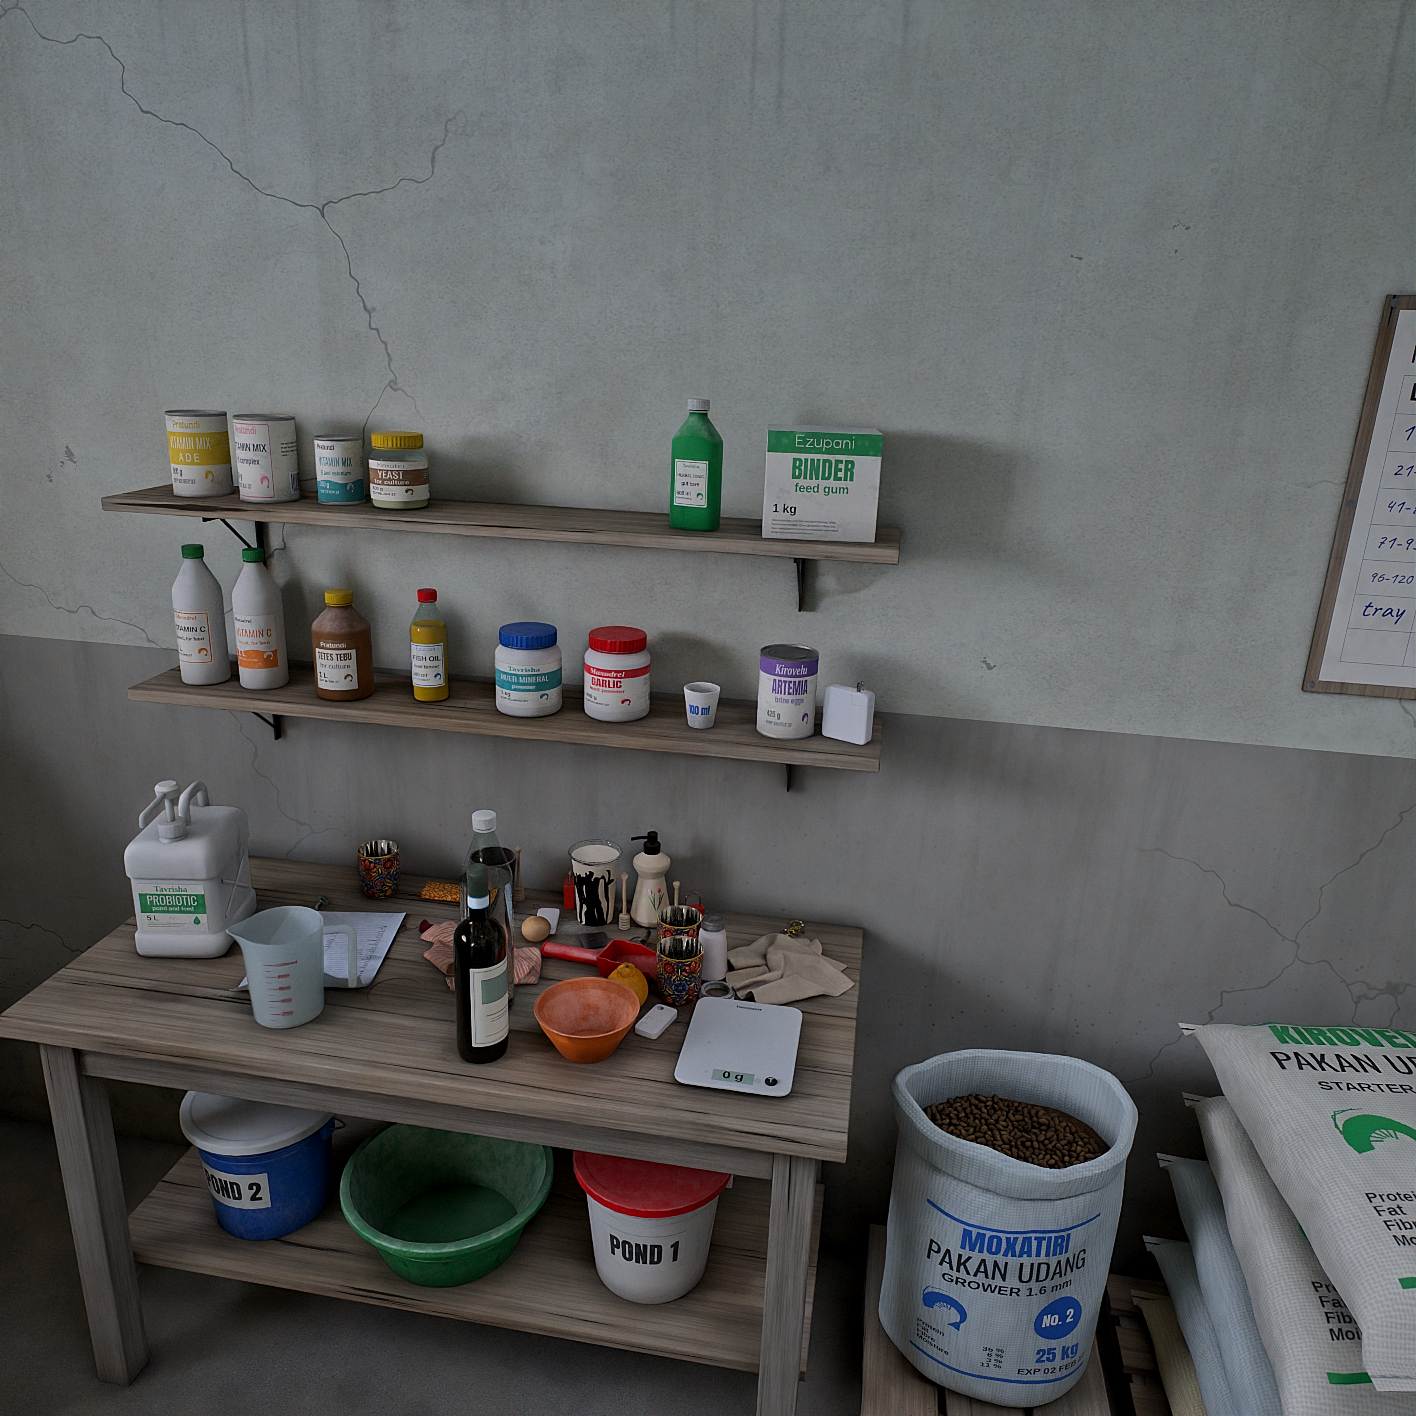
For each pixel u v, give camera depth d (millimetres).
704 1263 1938
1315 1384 1340
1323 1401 1327
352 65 1768
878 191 1694
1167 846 1931
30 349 2010
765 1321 1675
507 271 1824
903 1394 1792
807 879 2068
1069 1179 1618
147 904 1854
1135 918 1982
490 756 2103
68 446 2056
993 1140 1783
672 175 1737
